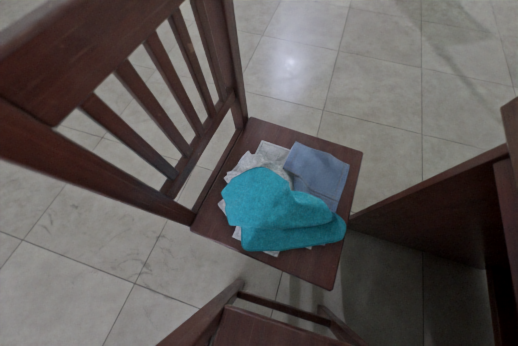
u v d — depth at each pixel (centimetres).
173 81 27.2
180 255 83.6
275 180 44.4
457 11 158.1
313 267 42.2
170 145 105.6
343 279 80.4
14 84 13.2
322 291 78.6
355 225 79.5
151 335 72.6
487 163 28.4
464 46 140.5
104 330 73.1
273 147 54.2
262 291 78.5
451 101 119.5
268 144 54.6
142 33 20.3
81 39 15.7
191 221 45.8
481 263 73.7
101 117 19.7
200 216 46.5
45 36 13.8
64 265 81.8
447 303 77.2
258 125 57.3
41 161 15.4
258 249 43.0
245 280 80.0
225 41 35.1
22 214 90.2
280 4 160.5
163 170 31.7
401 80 126.4
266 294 78.1
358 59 134.2
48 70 14.5
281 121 112.6
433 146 106.4
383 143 107.0
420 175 99.4
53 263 82.1
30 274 80.4
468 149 105.8
